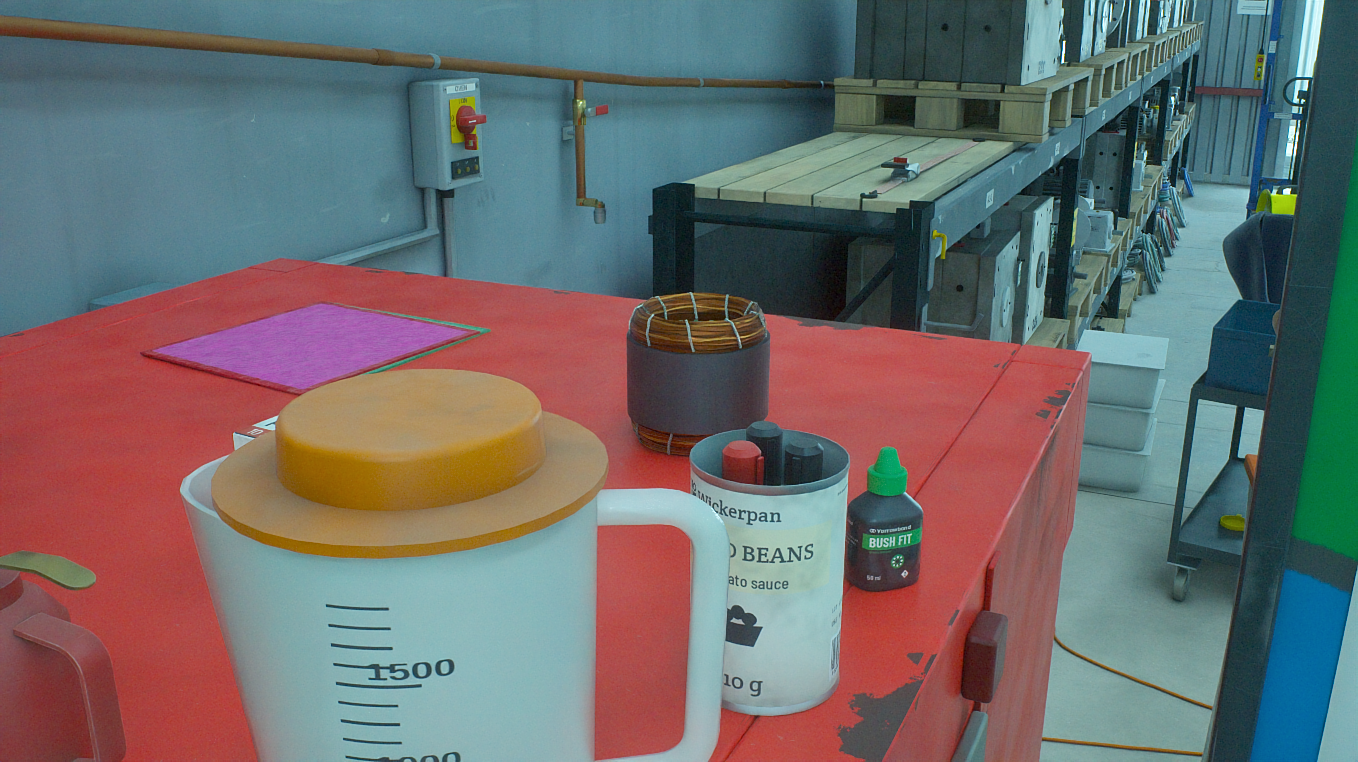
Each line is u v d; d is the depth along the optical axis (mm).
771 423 631
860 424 1026
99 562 774
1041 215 4040
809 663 613
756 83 3211
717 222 2518
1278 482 726
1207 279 8033
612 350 1230
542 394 1098
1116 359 4538
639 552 794
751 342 936
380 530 408
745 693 614
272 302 1412
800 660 610
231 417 1037
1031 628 1065
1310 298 691
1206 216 10264
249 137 1671
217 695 630
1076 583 3927
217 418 1034
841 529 608
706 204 2659
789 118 3587
